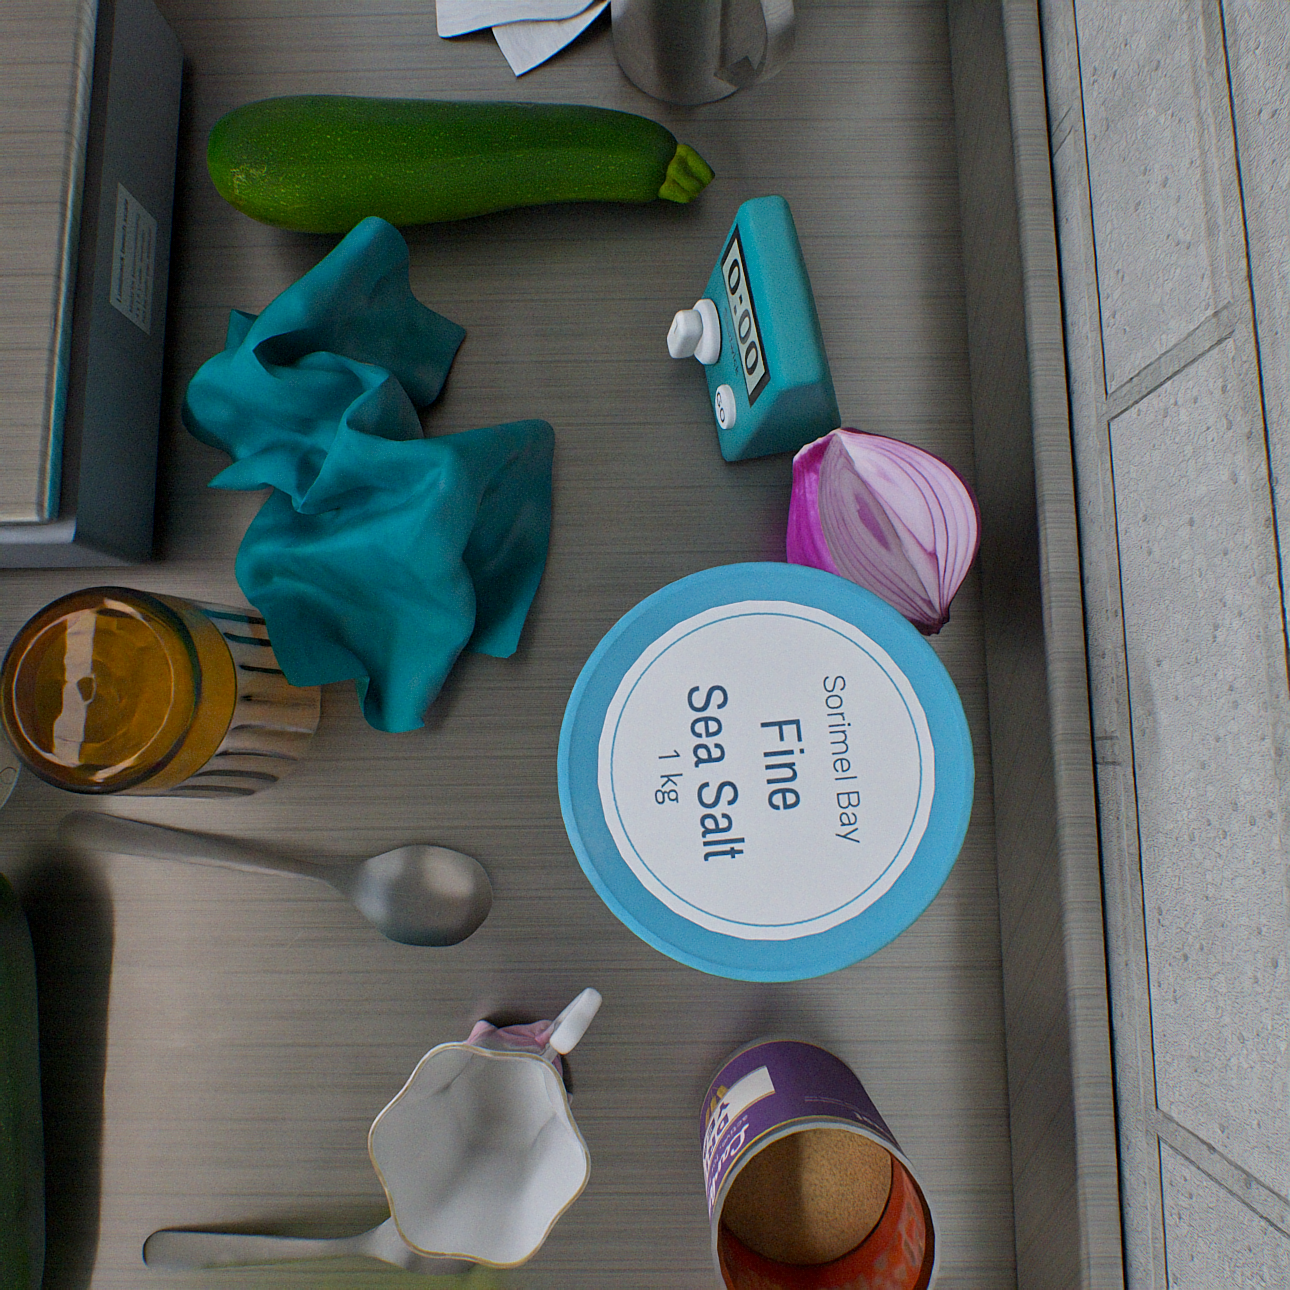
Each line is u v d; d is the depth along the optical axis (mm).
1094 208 309
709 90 394
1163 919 272
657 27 362
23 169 327
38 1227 333
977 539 323
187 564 380
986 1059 354
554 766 369
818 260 394
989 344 362
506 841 365
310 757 370
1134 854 289
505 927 361
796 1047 341
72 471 328
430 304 393
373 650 362
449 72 406
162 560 381
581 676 241
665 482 383
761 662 242
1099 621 310
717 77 384
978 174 371
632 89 404
